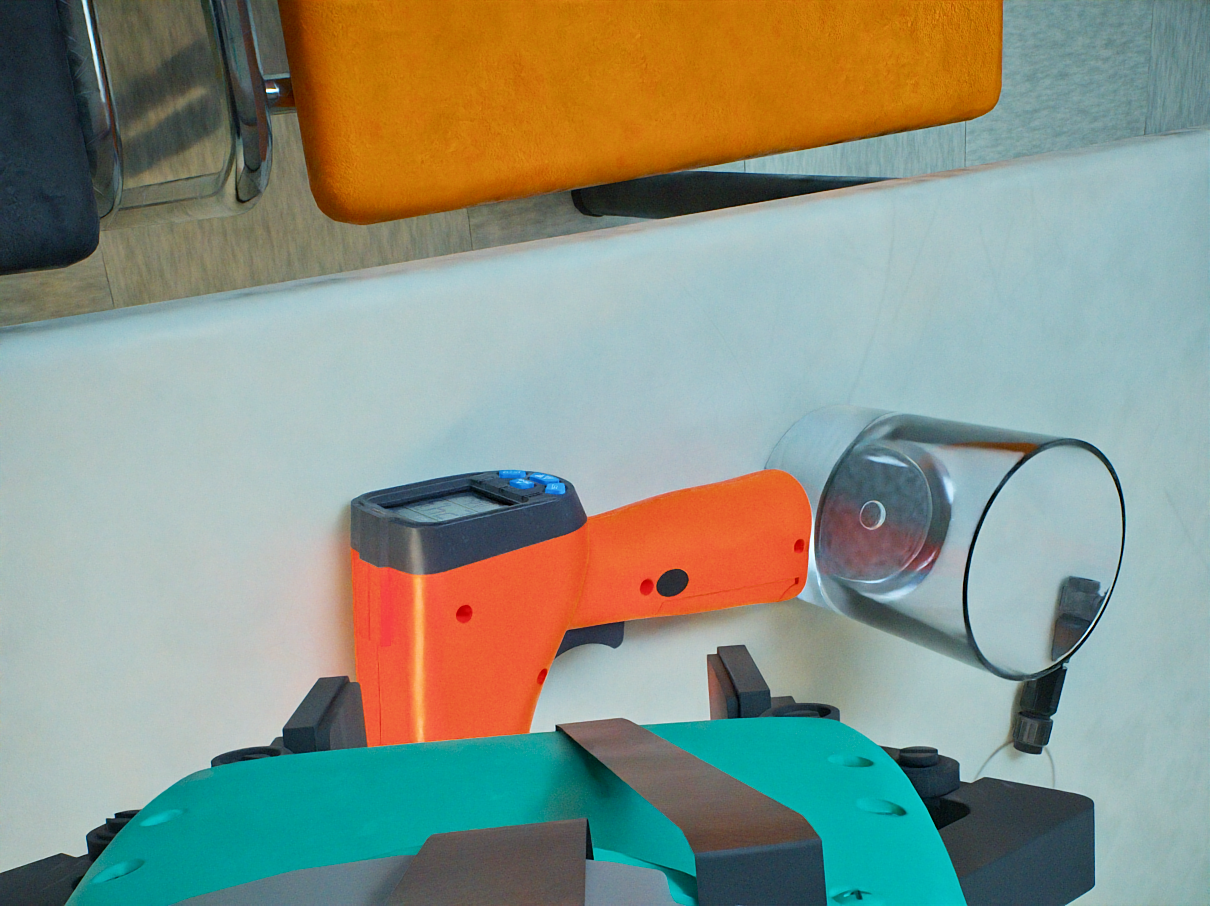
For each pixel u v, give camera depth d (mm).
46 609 384
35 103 599
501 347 444
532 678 431
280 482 413
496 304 439
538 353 453
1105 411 631
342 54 670
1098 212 594
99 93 649
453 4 694
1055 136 1661
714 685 265
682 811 122
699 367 492
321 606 431
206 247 1125
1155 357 642
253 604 418
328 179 692
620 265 462
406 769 184
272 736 432
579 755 184
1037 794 212
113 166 664
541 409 459
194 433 395
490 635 416
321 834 159
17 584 378
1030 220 571
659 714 522
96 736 400
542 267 447
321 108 679
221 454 401
